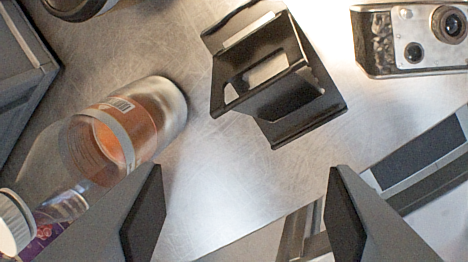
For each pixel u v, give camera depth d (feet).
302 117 0.949
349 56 0.866
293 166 1.024
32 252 0.969
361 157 0.959
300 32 0.866
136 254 0.235
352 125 0.932
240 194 1.107
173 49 0.984
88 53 1.062
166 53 0.994
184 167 1.124
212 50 0.944
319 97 0.918
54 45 1.086
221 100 0.768
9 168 1.414
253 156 1.045
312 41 0.878
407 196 1.142
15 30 0.977
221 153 1.069
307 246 1.322
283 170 1.037
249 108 0.806
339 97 0.902
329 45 0.870
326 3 0.830
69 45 1.070
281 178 1.049
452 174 1.041
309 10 0.849
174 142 1.098
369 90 0.884
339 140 0.958
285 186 1.056
